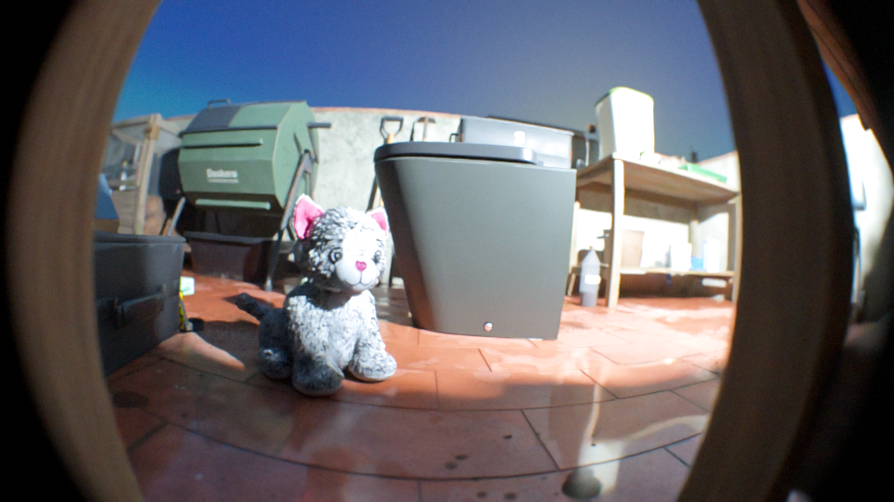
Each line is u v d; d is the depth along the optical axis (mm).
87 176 81
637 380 477
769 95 90
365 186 1777
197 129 1056
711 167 1798
